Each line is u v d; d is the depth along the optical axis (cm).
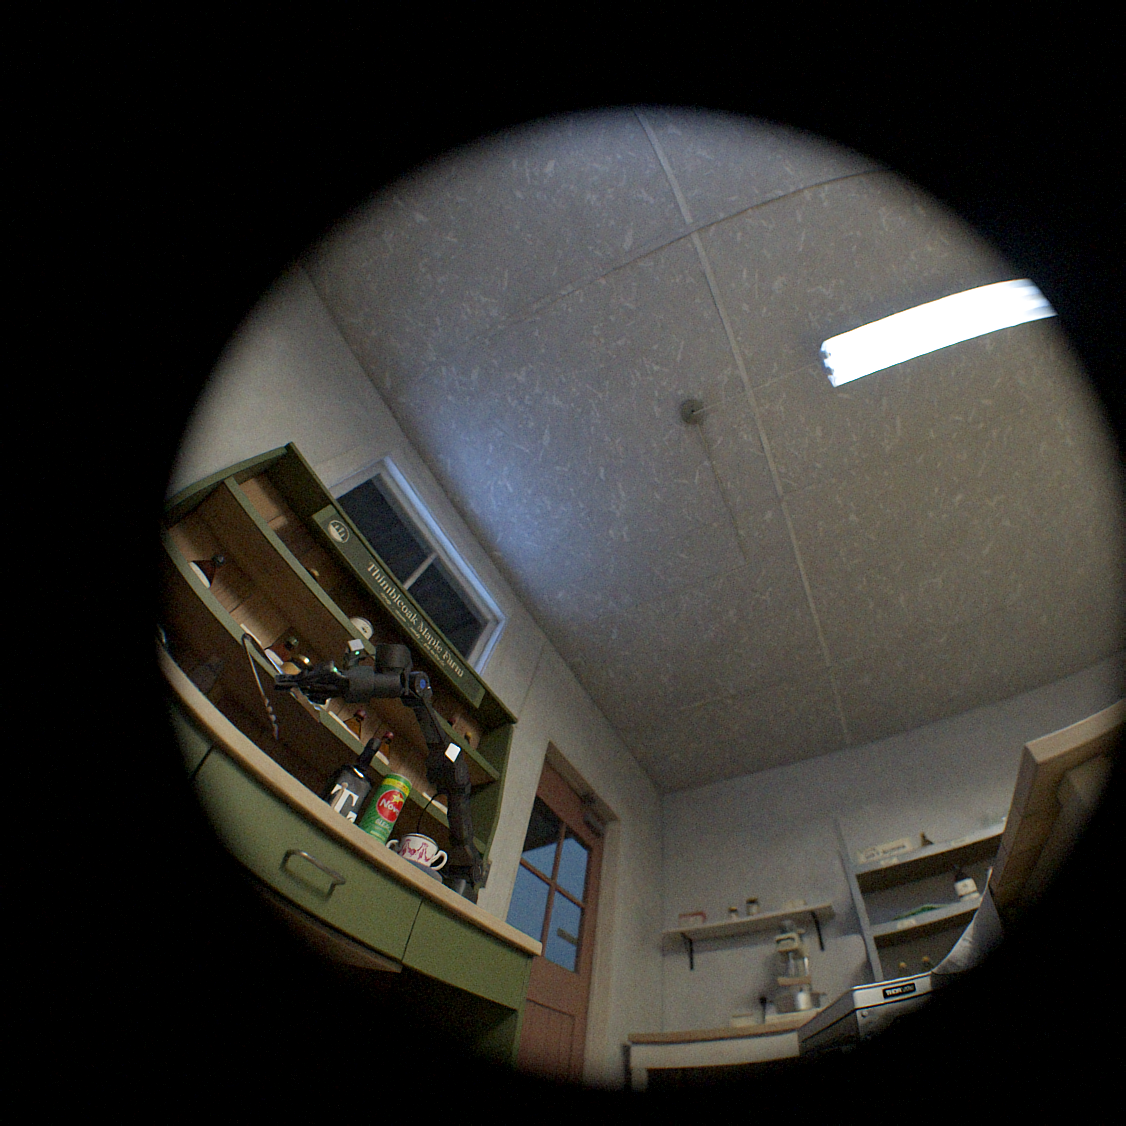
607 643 264.2
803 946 212.5
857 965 206.3
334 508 126.2
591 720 280.3
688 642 262.5
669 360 178.4
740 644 262.6
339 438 155.8
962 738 281.3
